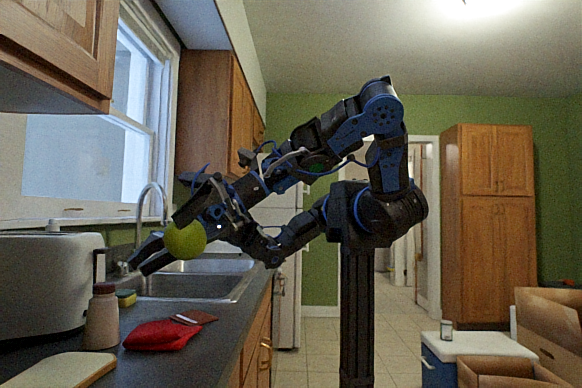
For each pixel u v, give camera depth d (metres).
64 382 0.435
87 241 0.659
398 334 3.182
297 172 0.538
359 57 2.995
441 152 3.764
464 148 3.338
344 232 0.719
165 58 1.786
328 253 3.750
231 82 1.971
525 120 3.832
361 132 0.500
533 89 3.607
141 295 1.223
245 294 0.968
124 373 0.481
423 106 3.861
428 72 3.273
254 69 2.866
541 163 3.791
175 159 1.914
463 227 3.279
